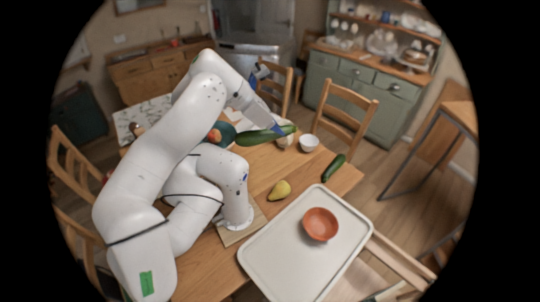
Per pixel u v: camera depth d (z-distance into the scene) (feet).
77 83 6.216
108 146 6.987
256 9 10.003
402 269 1.806
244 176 1.622
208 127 1.079
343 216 2.279
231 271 1.877
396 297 2.001
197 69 1.215
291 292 1.695
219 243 2.093
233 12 17.424
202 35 8.231
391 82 5.425
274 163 2.999
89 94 6.215
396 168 6.122
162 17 7.413
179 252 1.259
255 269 1.856
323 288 1.708
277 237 2.103
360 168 6.146
